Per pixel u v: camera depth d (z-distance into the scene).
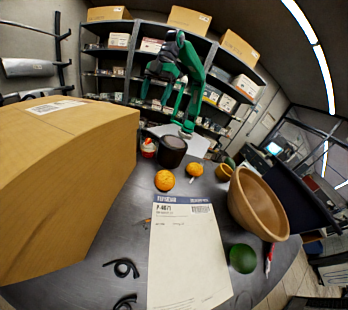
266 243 0.161
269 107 1.196
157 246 0.131
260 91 1.051
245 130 1.641
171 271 0.097
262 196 0.258
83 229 0.073
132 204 0.185
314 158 1.765
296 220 0.119
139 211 0.179
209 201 0.265
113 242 0.107
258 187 0.283
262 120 1.414
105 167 0.119
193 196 0.265
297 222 0.114
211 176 0.376
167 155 0.281
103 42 0.609
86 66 0.705
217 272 0.101
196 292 0.067
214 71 0.758
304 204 0.114
